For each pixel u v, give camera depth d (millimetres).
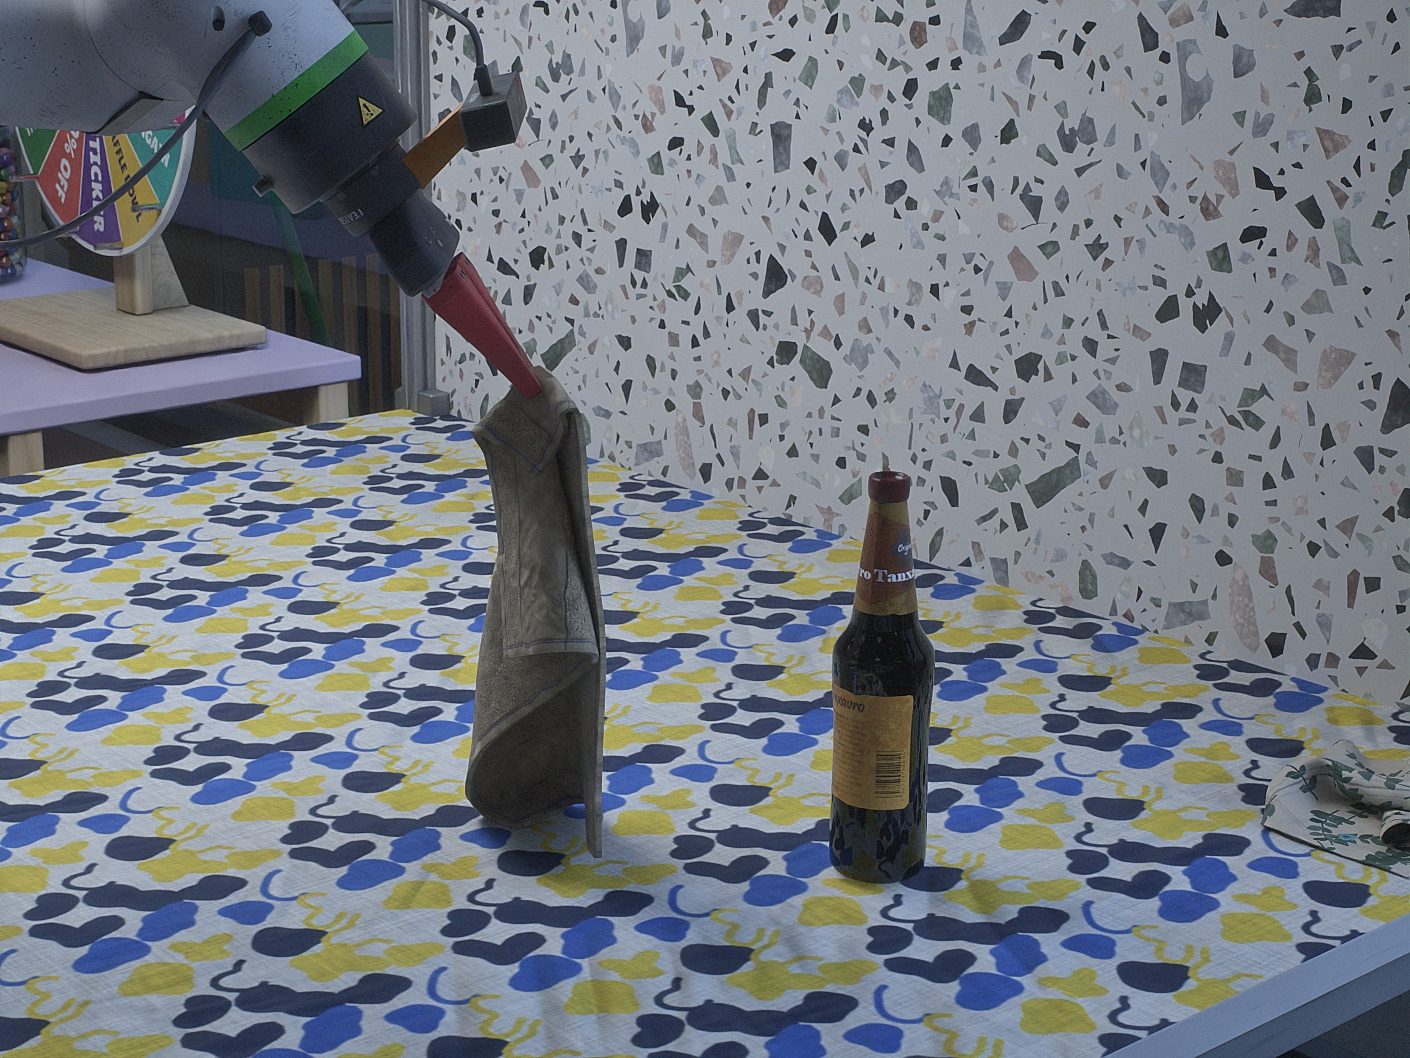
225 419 3944
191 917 1596
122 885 1643
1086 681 2052
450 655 2099
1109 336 2156
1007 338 2248
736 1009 1480
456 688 2020
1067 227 2171
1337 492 2004
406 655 2098
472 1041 1438
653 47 2550
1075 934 1585
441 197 2881
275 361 3118
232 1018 1463
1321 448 2008
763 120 2443
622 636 2152
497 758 1746
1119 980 1523
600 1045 1435
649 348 2639
